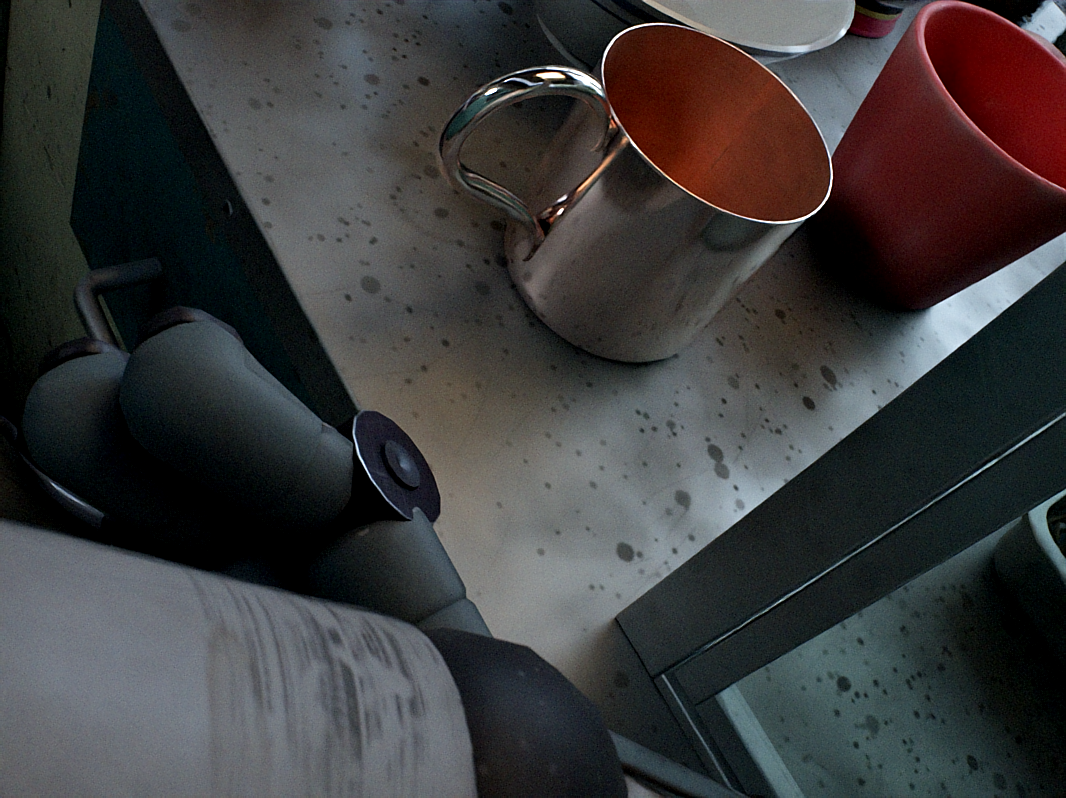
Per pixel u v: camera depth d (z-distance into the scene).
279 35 0.398
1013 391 0.209
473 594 0.315
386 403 0.336
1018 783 0.364
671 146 0.403
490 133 0.418
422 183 0.390
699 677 0.311
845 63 0.564
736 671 0.298
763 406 0.405
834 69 0.556
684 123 0.394
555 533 0.338
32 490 0.109
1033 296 0.200
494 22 0.455
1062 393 0.201
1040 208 0.397
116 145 0.451
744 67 0.371
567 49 0.460
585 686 0.315
